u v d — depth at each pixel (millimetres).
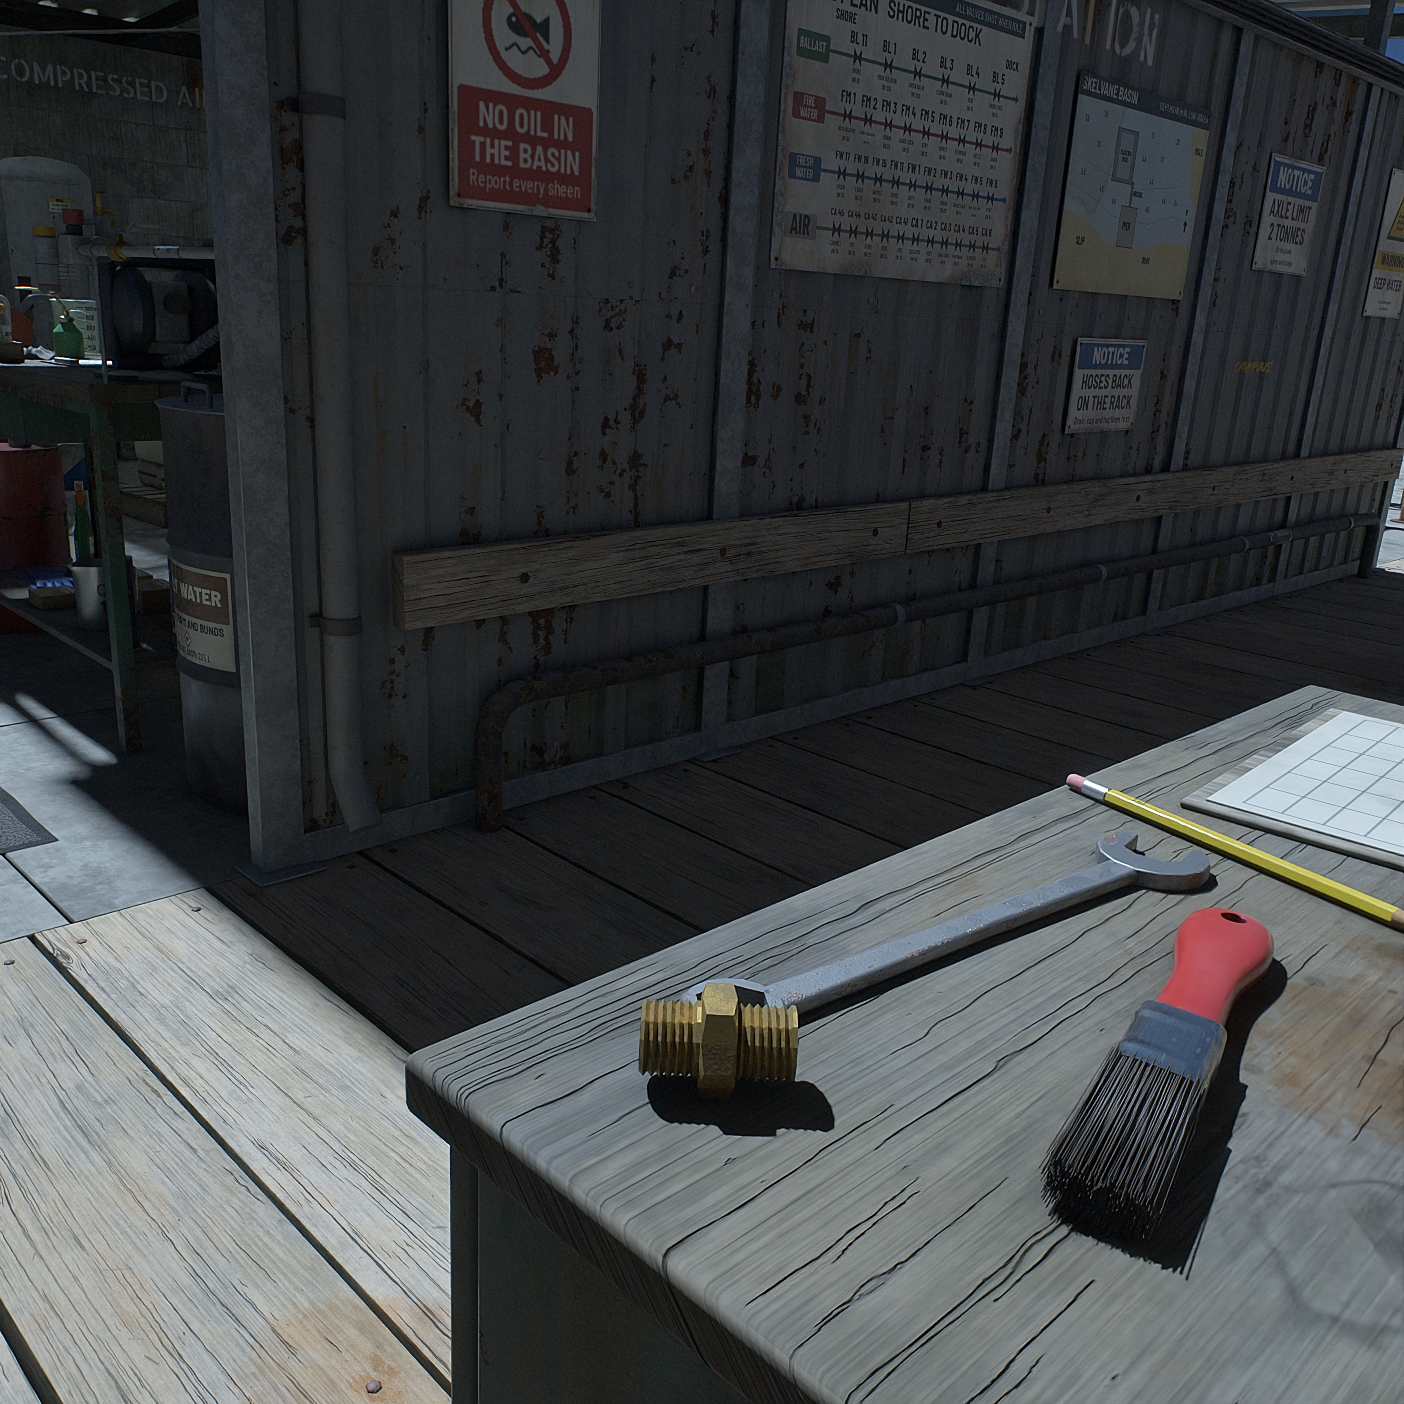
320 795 2557
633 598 3030
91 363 3401
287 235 2233
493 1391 373
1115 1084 341
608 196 2685
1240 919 451
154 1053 1919
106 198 8558
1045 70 3591
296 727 2468
